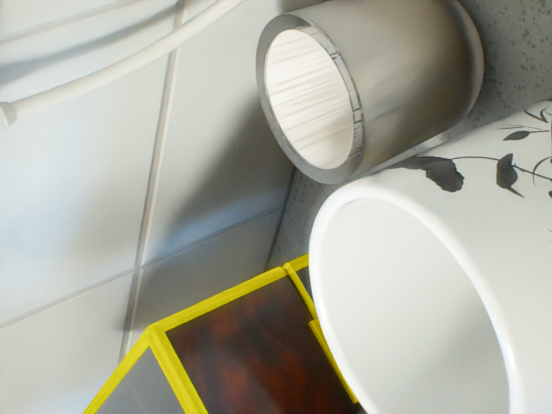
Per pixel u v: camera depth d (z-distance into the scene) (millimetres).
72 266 652
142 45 555
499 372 500
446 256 516
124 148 603
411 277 507
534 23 524
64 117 559
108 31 535
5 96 526
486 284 398
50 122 556
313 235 471
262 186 708
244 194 703
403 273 505
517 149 438
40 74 529
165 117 604
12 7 492
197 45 578
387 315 500
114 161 606
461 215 410
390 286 502
